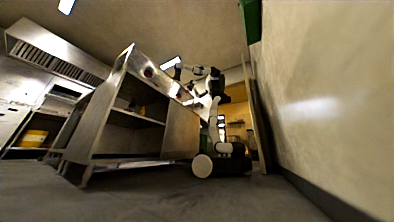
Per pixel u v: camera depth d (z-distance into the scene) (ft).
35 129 7.442
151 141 3.884
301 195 1.921
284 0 1.374
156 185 2.209
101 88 3.364
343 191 0.950
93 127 2.380
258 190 2.111
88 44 7.995
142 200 1.526
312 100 1.165
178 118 4.528
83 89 9.948
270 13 1.985
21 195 1.557
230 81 9.234
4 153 5.448
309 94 1.201
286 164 2.922
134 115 2.853
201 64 9.472
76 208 1.268
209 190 2.020
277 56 2.036
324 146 1.103
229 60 8.969
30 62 7.497
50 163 4.751
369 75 0.588
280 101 2.387
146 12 6.031
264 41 2.845
